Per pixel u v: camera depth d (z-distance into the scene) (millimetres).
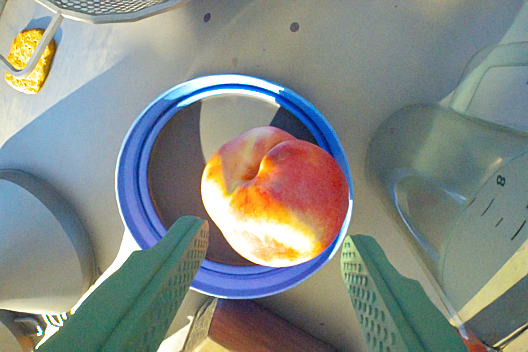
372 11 199
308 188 154
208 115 231
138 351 55
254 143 182
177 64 222
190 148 239
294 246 159
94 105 237
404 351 55
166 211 262
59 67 227
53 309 275
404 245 259
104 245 284
